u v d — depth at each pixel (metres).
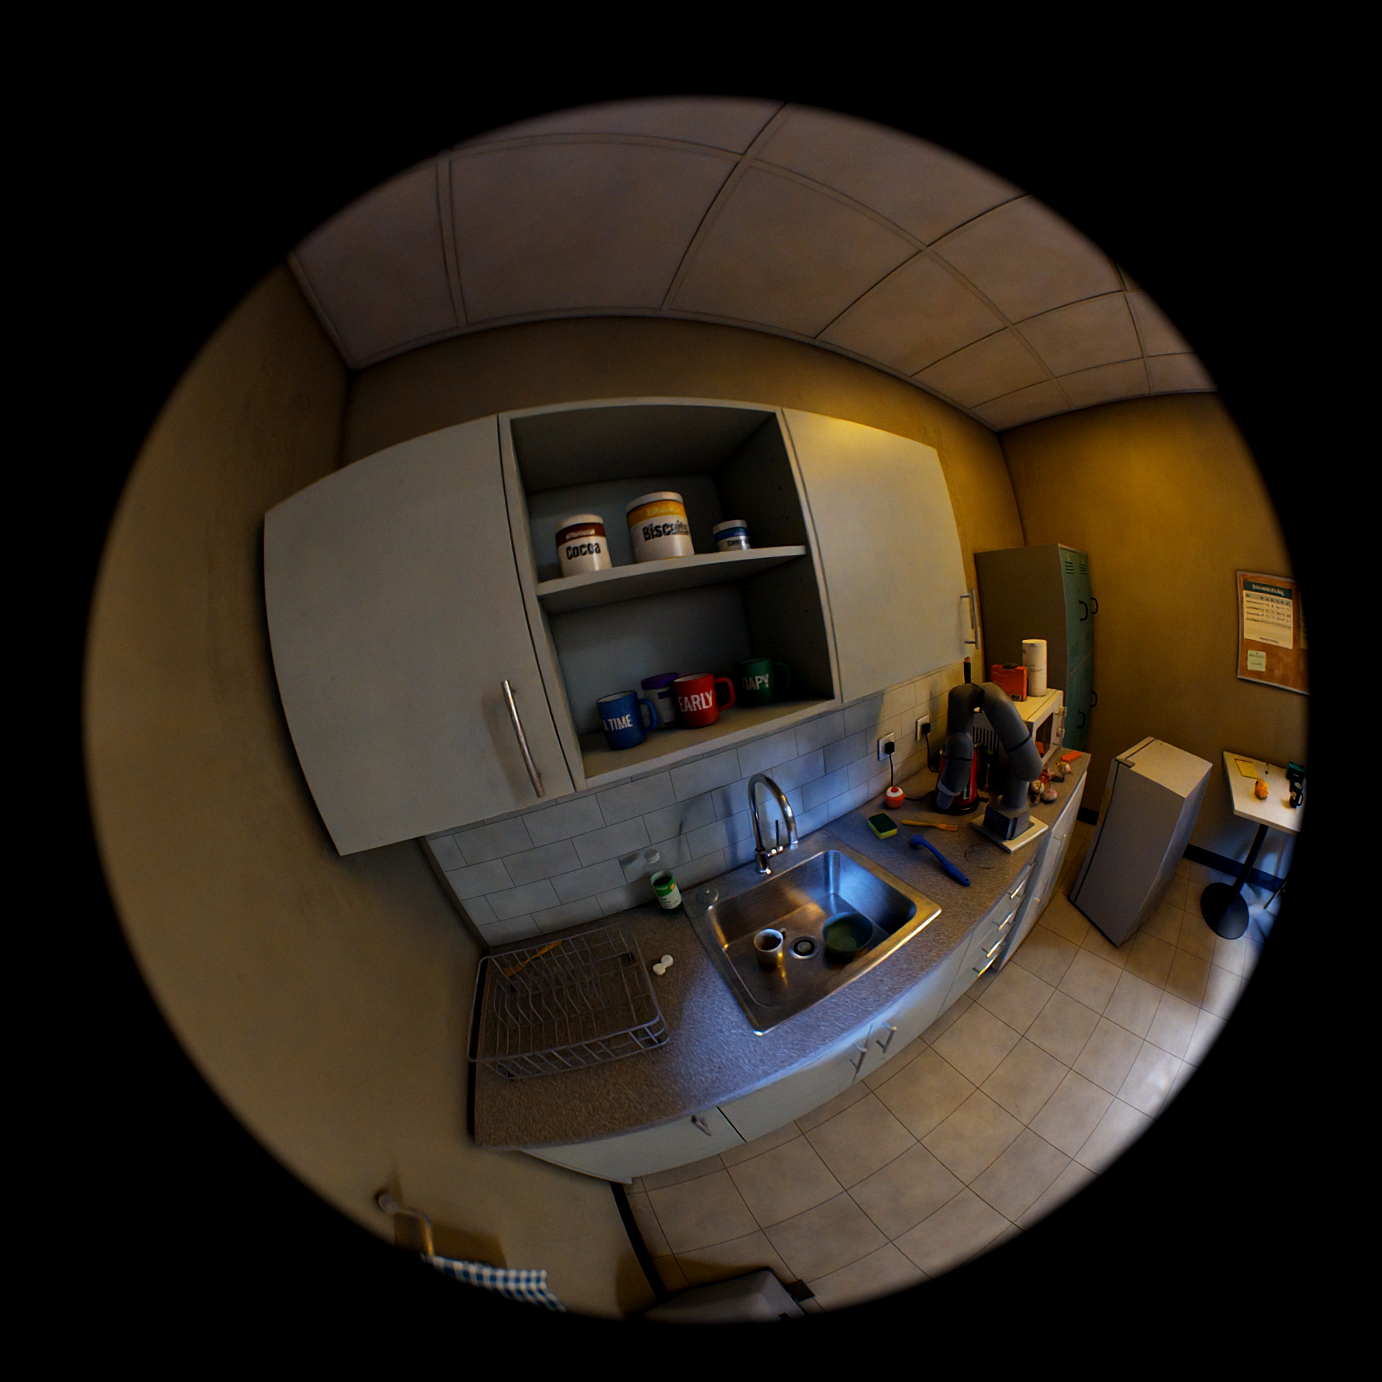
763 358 0.815
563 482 0.667
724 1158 0.583
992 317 0.449
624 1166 0.426
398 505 0.355
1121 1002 0.389
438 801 0.444
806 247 0.384
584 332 0.627
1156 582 0.751
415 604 0.395
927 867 0.800
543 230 0.251
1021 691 1.018
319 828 0.374
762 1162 0.544
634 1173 0.455
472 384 0.568
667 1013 0.582
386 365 0.440
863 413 0.976
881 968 0.566
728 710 0.747
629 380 0.709
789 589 0.696
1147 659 0.926
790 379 0.859
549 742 0.494
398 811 0.421
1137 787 0.700
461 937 0.720
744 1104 0.479
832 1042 0.444
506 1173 0.234
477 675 0.444
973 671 1.374
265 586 0.275
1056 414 0.900
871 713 1.142
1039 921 1.064
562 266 0.392
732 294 0.604
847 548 0.624
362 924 0.388
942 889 0.707
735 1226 0.288
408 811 0.427
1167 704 0.822
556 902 0.860
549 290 0.466
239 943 0.118
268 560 0.269
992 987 0.904
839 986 0.556
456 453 0.371
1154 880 0.519
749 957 0.860
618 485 0.734
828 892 1.029
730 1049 0.477
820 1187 0.390
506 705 0.465
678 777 0.928
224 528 0.165
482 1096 0.352
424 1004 0.433
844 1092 0.752
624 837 0.901
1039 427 1.060
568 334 0.614
